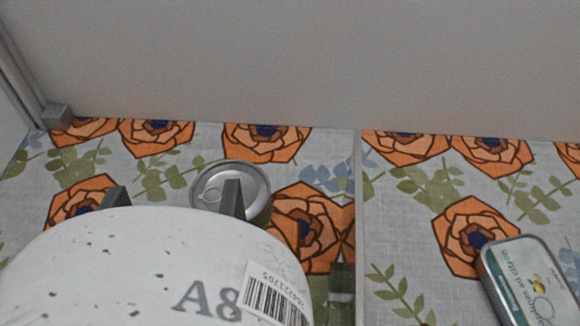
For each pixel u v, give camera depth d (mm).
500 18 379
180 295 65
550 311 342
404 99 473
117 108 523
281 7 393
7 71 443
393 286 387
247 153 496
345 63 440
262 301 70
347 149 499
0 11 412
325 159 490
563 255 404
